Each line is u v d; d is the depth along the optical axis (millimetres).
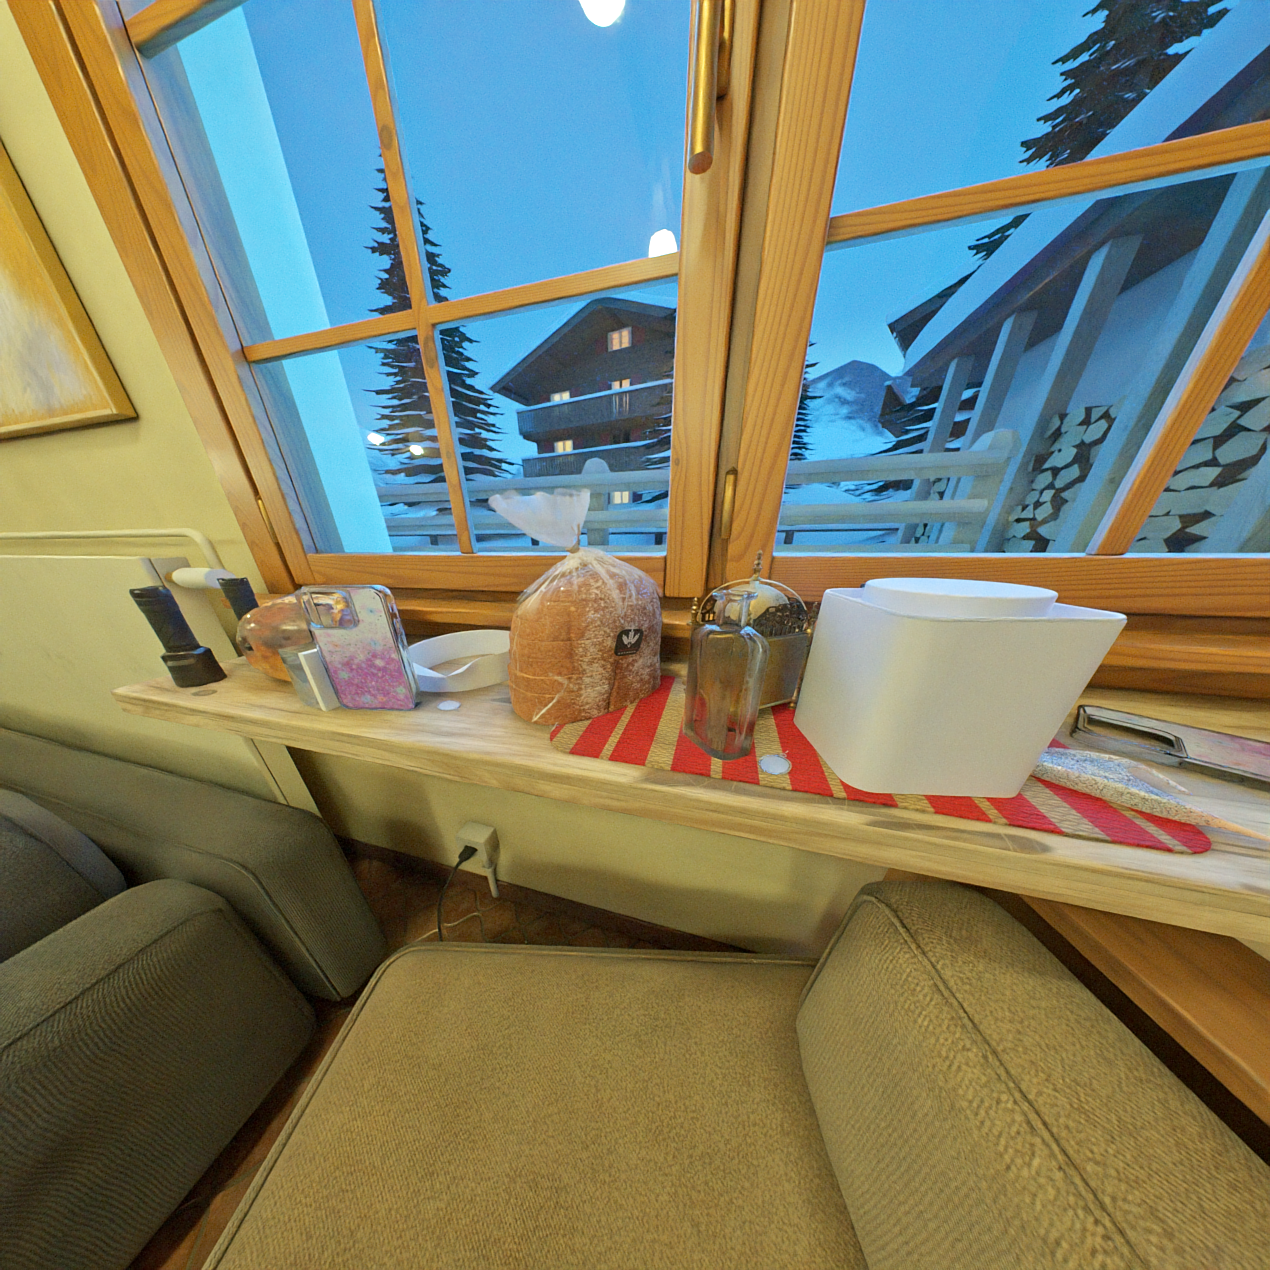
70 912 463
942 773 209
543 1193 313
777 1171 321
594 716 312
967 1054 216
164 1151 441
